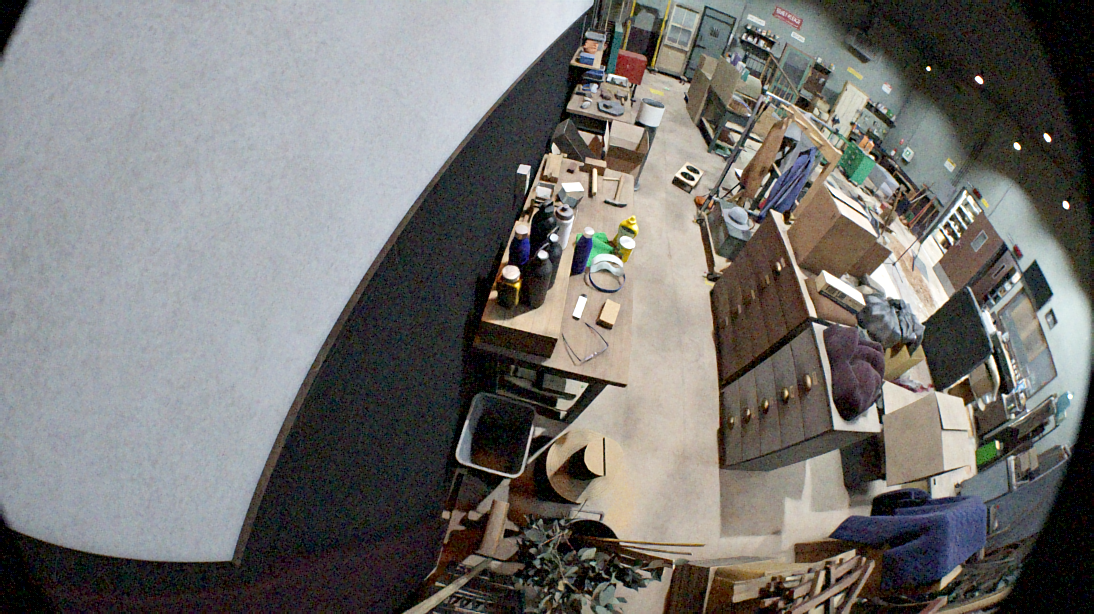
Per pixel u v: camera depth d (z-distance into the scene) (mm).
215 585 115
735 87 3330
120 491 66
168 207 109
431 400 868
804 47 5055
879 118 5220
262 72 142
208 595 98
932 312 2894
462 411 1417
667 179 3565
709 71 4839
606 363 1176
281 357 235
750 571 844
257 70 137
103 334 73
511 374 1771
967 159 2516
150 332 107
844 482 1519
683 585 1159
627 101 2965
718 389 2025
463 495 1499
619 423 1856
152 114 80
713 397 1987
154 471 98
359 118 264
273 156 181
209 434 153
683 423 1869
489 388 1628
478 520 1340
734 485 1610
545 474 1328
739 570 904
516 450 1702
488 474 1620
